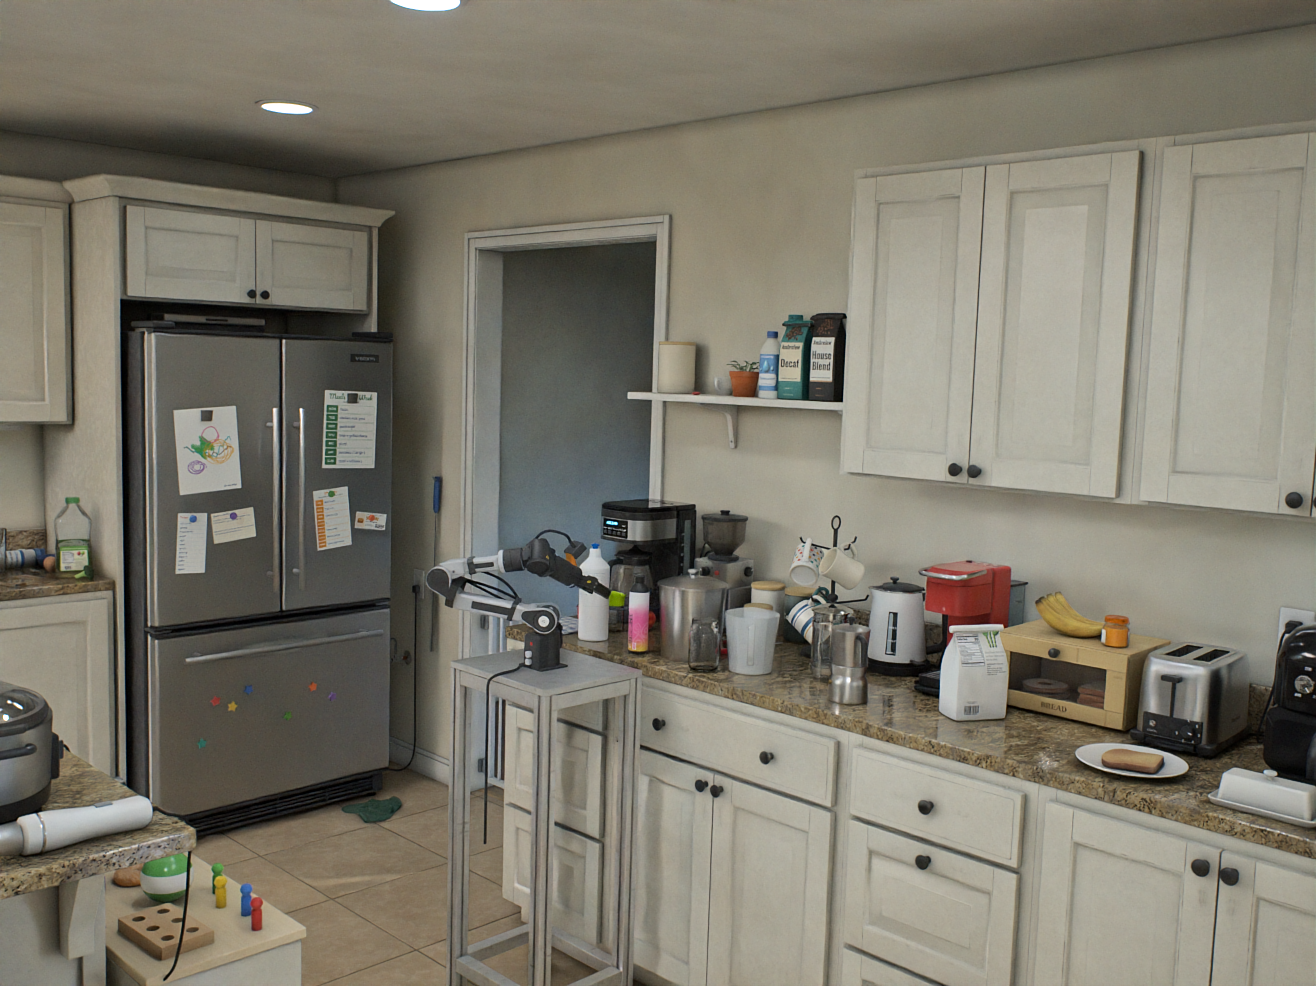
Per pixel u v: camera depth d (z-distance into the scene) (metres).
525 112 3.826
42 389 4.292
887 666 3.210
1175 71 2.852
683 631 3.265
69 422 4.378
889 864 2.727
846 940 2.812
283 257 4.514
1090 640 2.859
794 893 2.917
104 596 4.192
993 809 2.531
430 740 5.081
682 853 3.168
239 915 2.423
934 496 3.357
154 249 4.185
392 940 3.643
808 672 3.208
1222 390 2.495
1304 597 2.717
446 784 4.996
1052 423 2.754
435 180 4.860
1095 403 2.681
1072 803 2.433
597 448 6.587
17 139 4.459
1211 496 2.520
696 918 3.141
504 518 6.189
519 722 3.603
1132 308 2.634
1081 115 3.014
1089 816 2.388
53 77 3.537
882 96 3.407
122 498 4.184
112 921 2.381
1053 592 3.129
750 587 3.728
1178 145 2.549
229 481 4.249
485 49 3.073
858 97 3.462
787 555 3.723
